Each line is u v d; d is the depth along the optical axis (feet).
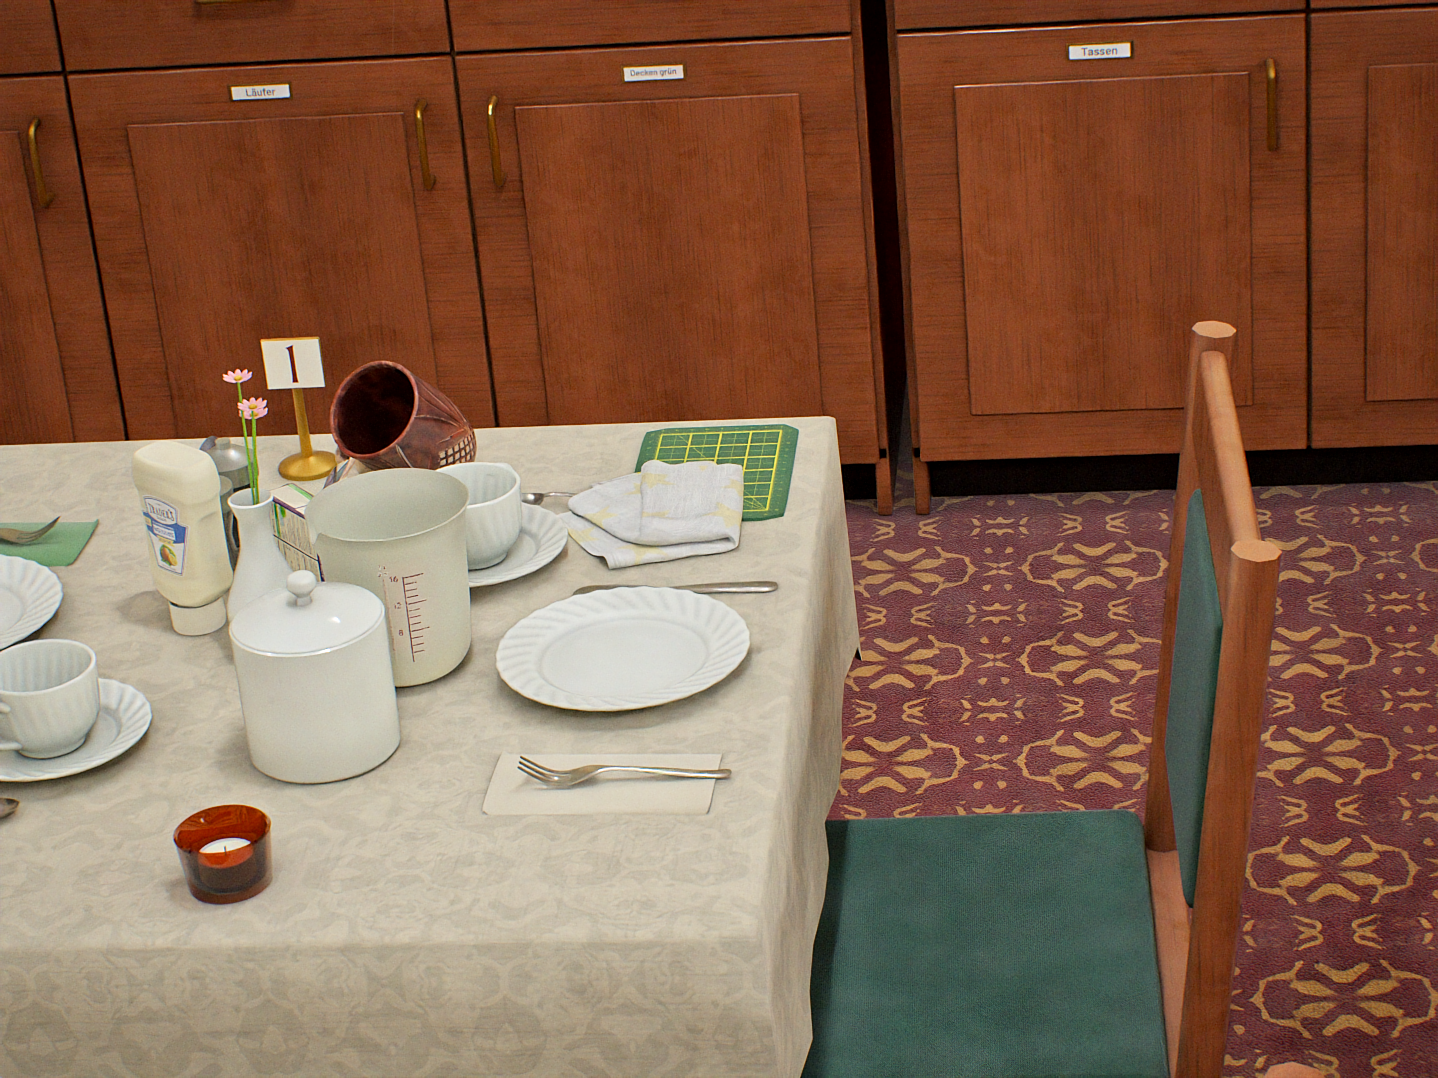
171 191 14.074
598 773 7.724
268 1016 7.353
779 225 13.867
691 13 13.515
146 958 7.320
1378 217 13.591
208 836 7.695
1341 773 12.280
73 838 7.738
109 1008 7.384
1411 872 11.654
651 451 9.344
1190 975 7.939
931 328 14.017
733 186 13.811
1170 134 13.524
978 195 13.721
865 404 14.201
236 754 8.026
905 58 13.508
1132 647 13.265
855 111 13.634
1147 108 13.485
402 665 8.161
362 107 13.835
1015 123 13.569
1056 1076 8.134
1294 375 13.947
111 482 9.489
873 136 14.044
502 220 13.996
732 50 13.566
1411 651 13.047
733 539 8.747
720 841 7.486
